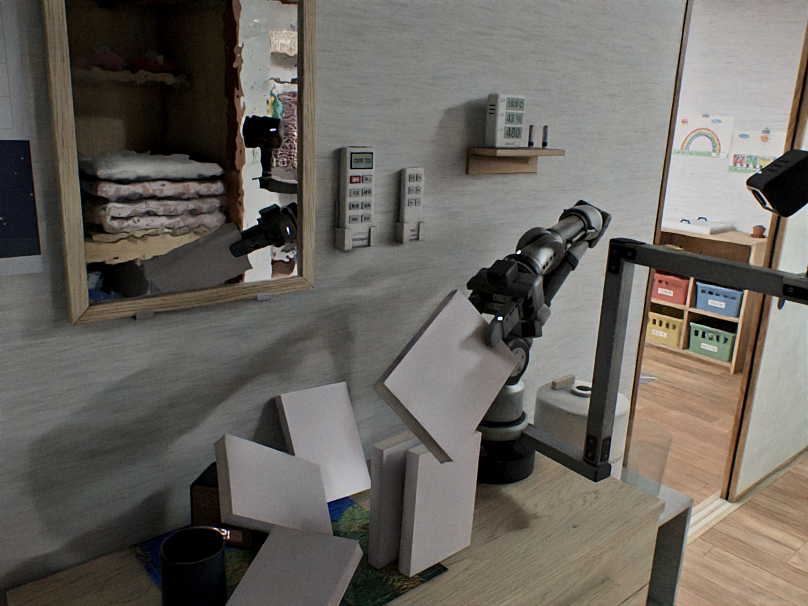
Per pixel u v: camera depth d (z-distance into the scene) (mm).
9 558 929
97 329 936
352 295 1214
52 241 874
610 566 1133
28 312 874
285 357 1150
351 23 1087
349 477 1164
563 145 1507
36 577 959
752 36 4197
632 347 1911
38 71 821
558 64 1435
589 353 1771
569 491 1227
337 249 1170
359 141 1149
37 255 858
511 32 1323
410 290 1304
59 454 941
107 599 911
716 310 4307
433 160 1267
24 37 804
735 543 2526
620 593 1114
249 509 933
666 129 1768
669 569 1682
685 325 4447
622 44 1563
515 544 1067
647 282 1882
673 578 1677
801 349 2910
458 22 1231
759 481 2940
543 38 1386
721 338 4303
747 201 4357
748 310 4195
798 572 2375
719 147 4435
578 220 1176
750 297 4169
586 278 1684
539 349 1623
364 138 1154
